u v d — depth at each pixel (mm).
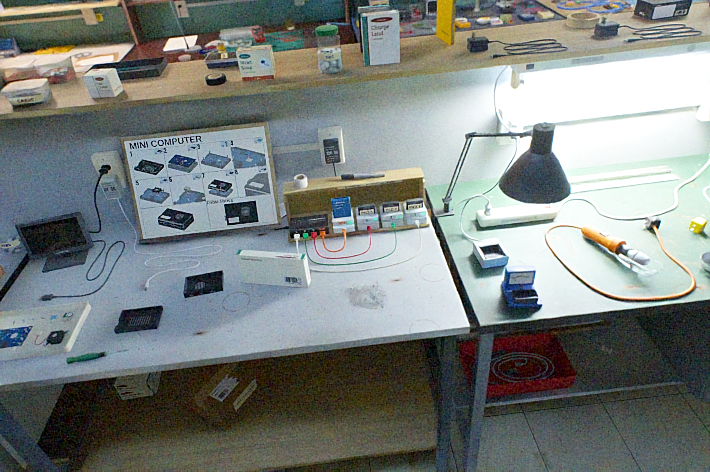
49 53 3646
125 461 1637
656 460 1679
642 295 1208
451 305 1231
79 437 1770
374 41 1335
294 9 3777
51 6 3518
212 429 1703
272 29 3728
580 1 3573
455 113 1539
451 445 1774
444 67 1321
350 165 1617
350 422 1680
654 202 1507
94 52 3594
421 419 1668
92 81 1310
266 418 1719
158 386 1867
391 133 1561
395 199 1594
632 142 1659
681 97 1576
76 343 1233
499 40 1456
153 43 3671
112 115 1449
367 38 1330
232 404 1686
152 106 1443
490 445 1763
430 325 1184
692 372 1529
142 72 1433
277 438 1655
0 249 1590
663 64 1412
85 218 1651
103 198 1611
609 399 1871
